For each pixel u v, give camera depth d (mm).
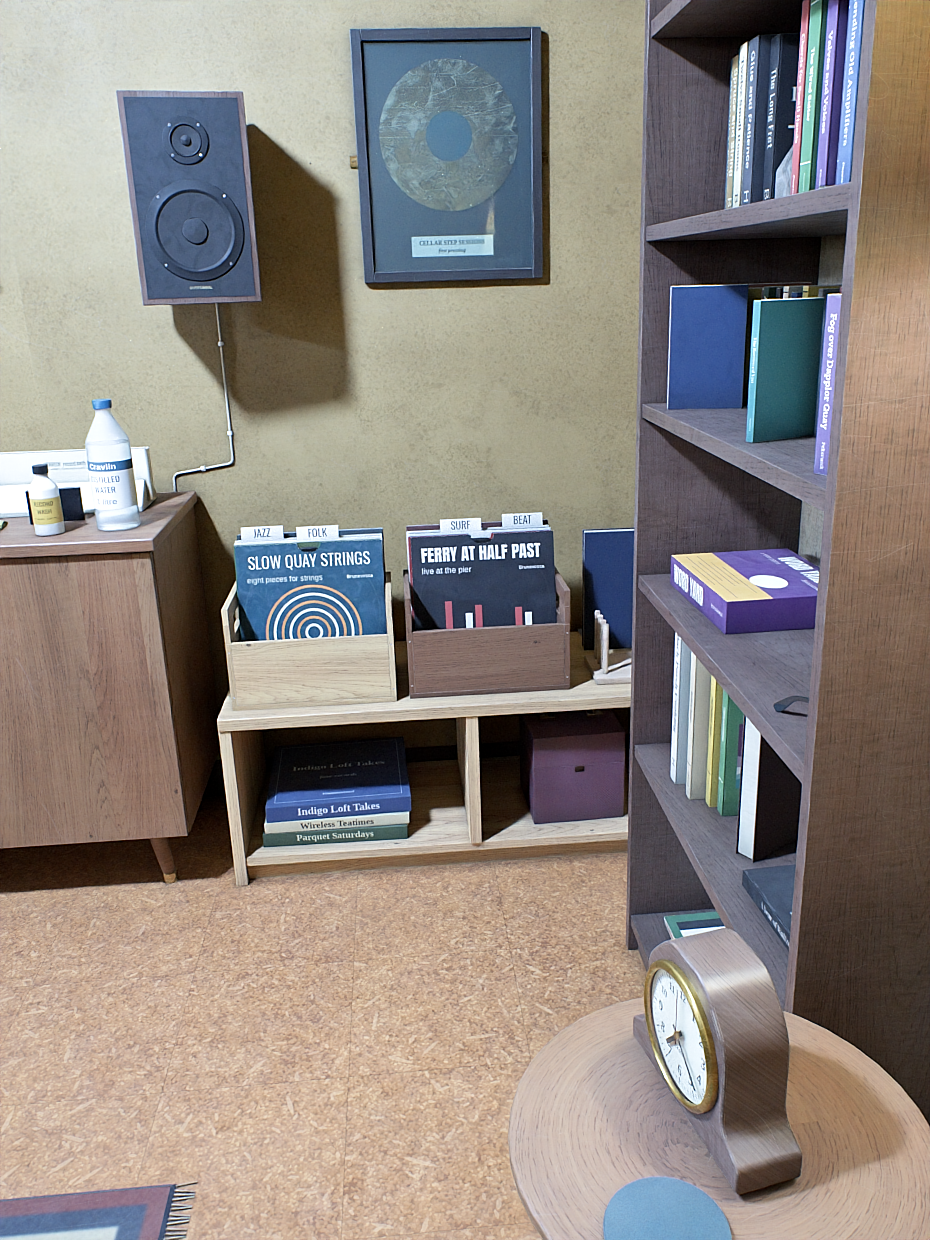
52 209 2184
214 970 1962
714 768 1601
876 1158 835
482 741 2659
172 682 2078
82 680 2024
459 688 2186
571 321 2347
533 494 2466
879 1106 887
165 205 1945
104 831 2130
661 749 1826
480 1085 1663
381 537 2218
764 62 1305
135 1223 1429
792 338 1227
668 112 1524
